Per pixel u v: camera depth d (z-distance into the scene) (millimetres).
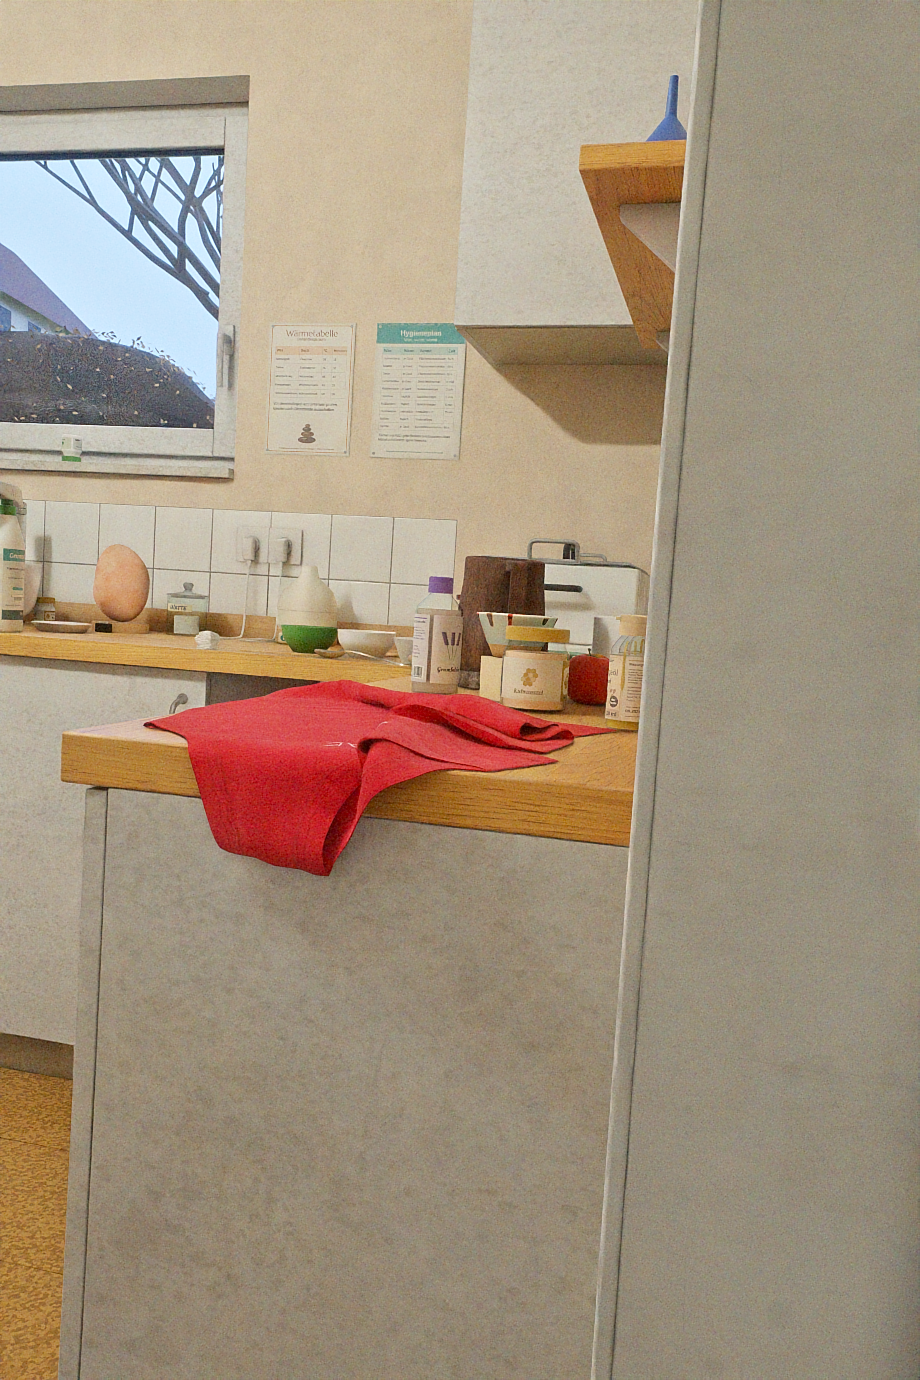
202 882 779
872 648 505
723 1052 533
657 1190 546
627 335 2093
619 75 2001
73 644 2039
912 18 485
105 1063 807
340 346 2494
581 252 2037
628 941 541
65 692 2073
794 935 521
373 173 2454
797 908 520
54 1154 1913
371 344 2480
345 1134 763
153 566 2650
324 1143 768
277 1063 773
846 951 516
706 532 520
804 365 504
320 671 1921
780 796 519
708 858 529
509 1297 741
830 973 518
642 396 2338
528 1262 736
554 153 2038
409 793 735
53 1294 1546
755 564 515
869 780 509
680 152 1058
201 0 2528
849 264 497
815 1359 532
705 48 507
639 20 1987
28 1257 1625
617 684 1035
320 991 761
